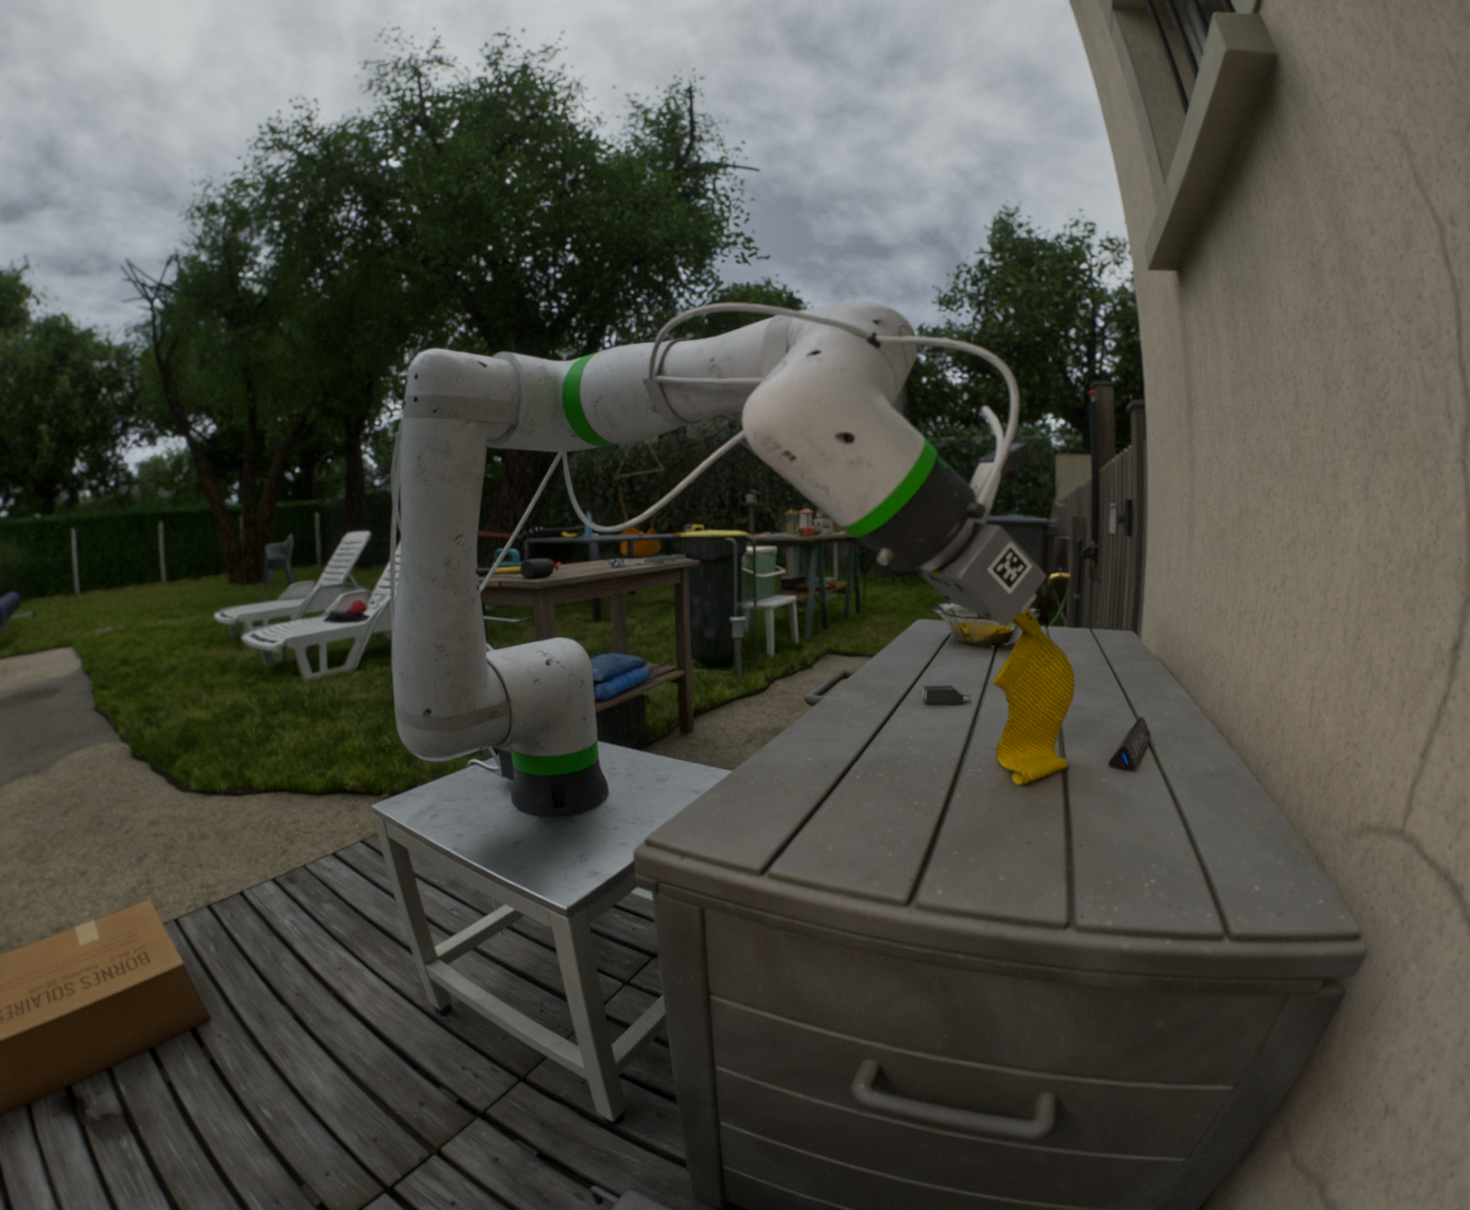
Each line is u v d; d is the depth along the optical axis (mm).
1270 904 290
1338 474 426
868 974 395
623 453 10541
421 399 583
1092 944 313
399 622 642
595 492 11341
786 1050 440
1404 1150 126
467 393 603
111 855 1050
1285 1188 220
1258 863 340
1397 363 295
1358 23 171
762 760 635
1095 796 498
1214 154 534
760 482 9639
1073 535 2781
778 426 433
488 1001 772
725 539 3358
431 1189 496
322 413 10877
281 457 10509
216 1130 454
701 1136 507
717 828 486
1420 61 132
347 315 7479
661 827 486
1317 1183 187
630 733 2299
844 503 460
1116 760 552
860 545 9226
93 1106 362
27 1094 283
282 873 1212
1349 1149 178
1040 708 567
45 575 8625
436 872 1335
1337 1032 268
